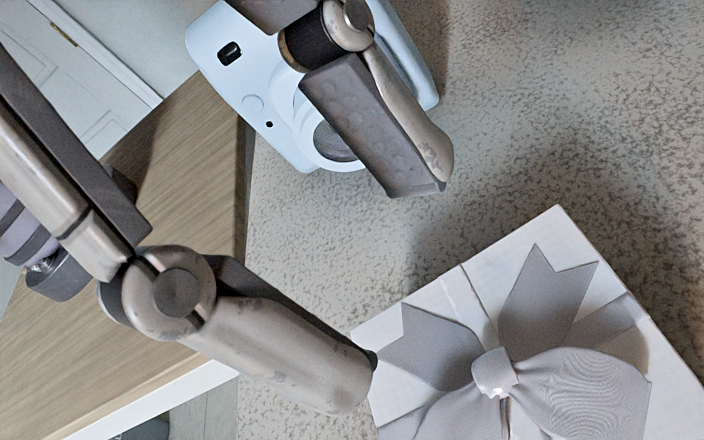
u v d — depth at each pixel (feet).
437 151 0.300
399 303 0.526
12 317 2.152
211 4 3.876
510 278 0.463
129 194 1.885
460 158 0.774
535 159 0.682
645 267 0.503
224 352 0.191
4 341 2.035
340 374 0.227
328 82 0.266
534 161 0.681
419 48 1.042
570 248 0.441
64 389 1.398
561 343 0.395
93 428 1.318
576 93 0.703
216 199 1.462
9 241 1.579
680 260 0.483
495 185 0.700
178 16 3.914
